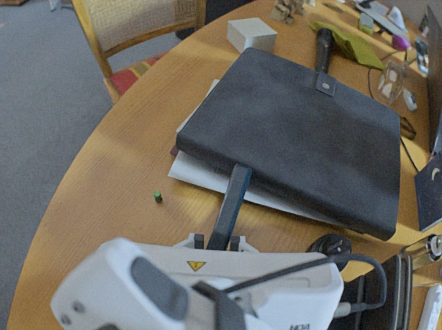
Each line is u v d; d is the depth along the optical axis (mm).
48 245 315
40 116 1384
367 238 350
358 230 330
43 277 289
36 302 267
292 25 661
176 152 395
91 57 1697
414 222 365
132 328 88
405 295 160
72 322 97
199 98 474
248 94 388
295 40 614
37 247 310
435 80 440
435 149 440
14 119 1367
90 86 1527
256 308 151
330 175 322
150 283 98
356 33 697
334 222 336
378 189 315
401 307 153
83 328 95
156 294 96
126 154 403
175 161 371
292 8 653
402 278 166
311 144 346
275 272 125
